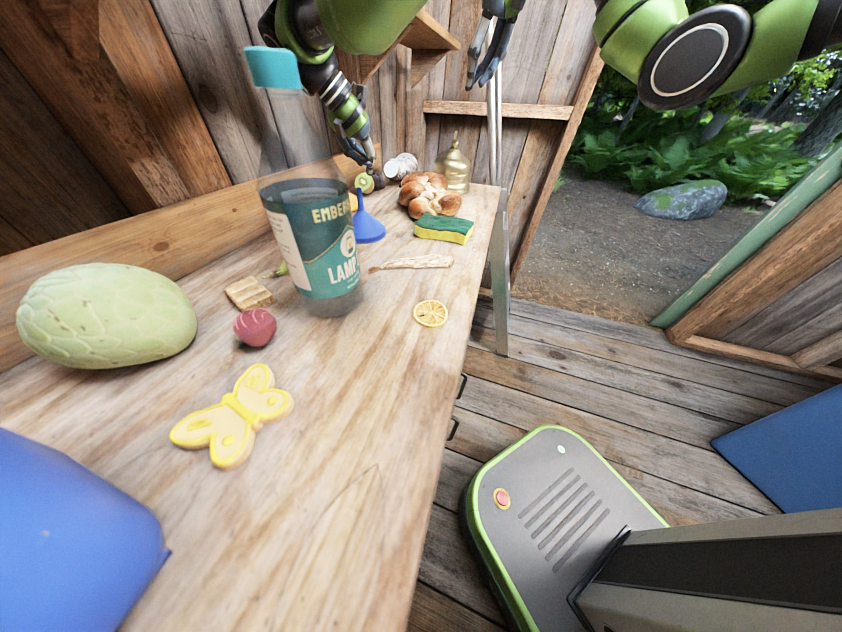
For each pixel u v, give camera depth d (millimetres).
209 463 179
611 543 602
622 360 1347
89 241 259
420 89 1082
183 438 183
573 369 1294
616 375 1273
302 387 227
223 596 133
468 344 1404
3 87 249
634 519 642
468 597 696
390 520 158
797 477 811
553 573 565
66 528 95
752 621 279
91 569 100
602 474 717
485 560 638
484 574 679
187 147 404
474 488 685
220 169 459
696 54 306
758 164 2984
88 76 245
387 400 220
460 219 479
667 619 350
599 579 534
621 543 593
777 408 1158
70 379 227
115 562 109
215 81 418
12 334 229
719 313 1248
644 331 1523
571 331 1505
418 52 878
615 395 1186
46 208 290
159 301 225
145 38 331
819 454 761
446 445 996
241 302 292
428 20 563
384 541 151
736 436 935
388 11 206
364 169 742
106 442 188
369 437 196
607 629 458
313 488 170
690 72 315
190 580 137
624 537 604
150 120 355
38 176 280
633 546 553
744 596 307
